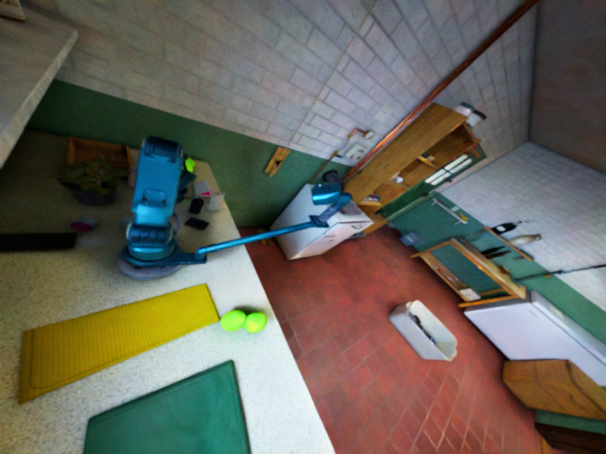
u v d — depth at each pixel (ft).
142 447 1.043
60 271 1.432
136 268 1.532
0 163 0.610
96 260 1.587
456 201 10.268
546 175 7.919
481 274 9.713
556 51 3.535
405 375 5.111
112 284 1.519
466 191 9.919
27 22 1.331
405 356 5.566
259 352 1.642
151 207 1.206
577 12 2.763
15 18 1.241
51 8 1.580
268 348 1.696
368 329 5.666
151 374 1.264
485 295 9.656
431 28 2.749
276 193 5.211
